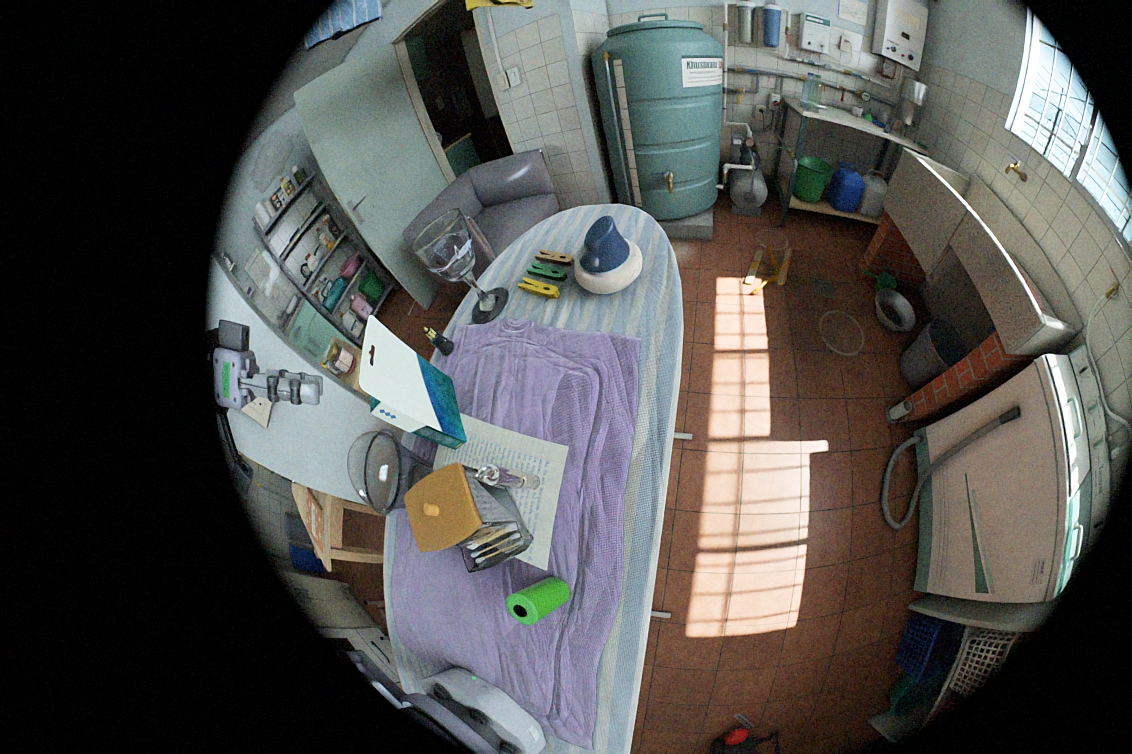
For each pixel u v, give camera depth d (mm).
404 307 1604
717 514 867
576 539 177
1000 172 524
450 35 1234
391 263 1142
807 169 1464
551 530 180
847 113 1254
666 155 1282
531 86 1006
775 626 559
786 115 1475
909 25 494
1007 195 525
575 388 259
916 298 1390
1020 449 294
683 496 915
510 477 162
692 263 1601
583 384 262
